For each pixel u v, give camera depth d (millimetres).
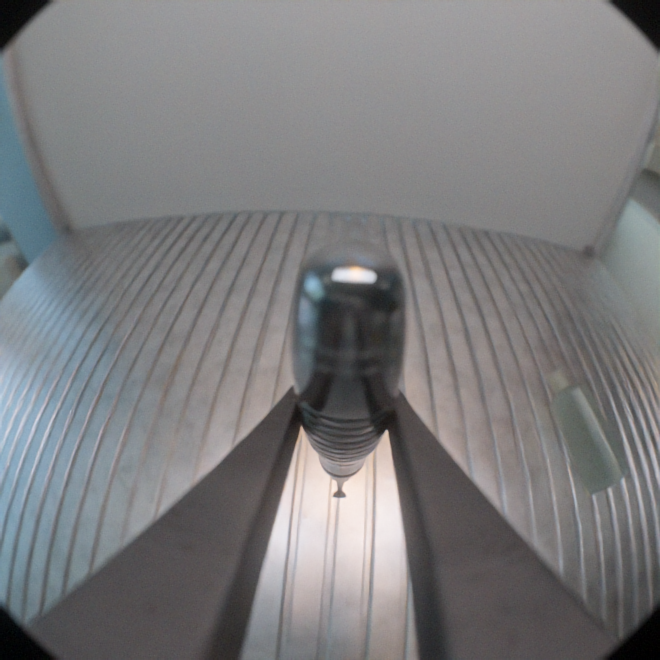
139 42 336
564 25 240
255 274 519
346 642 174
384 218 667
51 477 254
